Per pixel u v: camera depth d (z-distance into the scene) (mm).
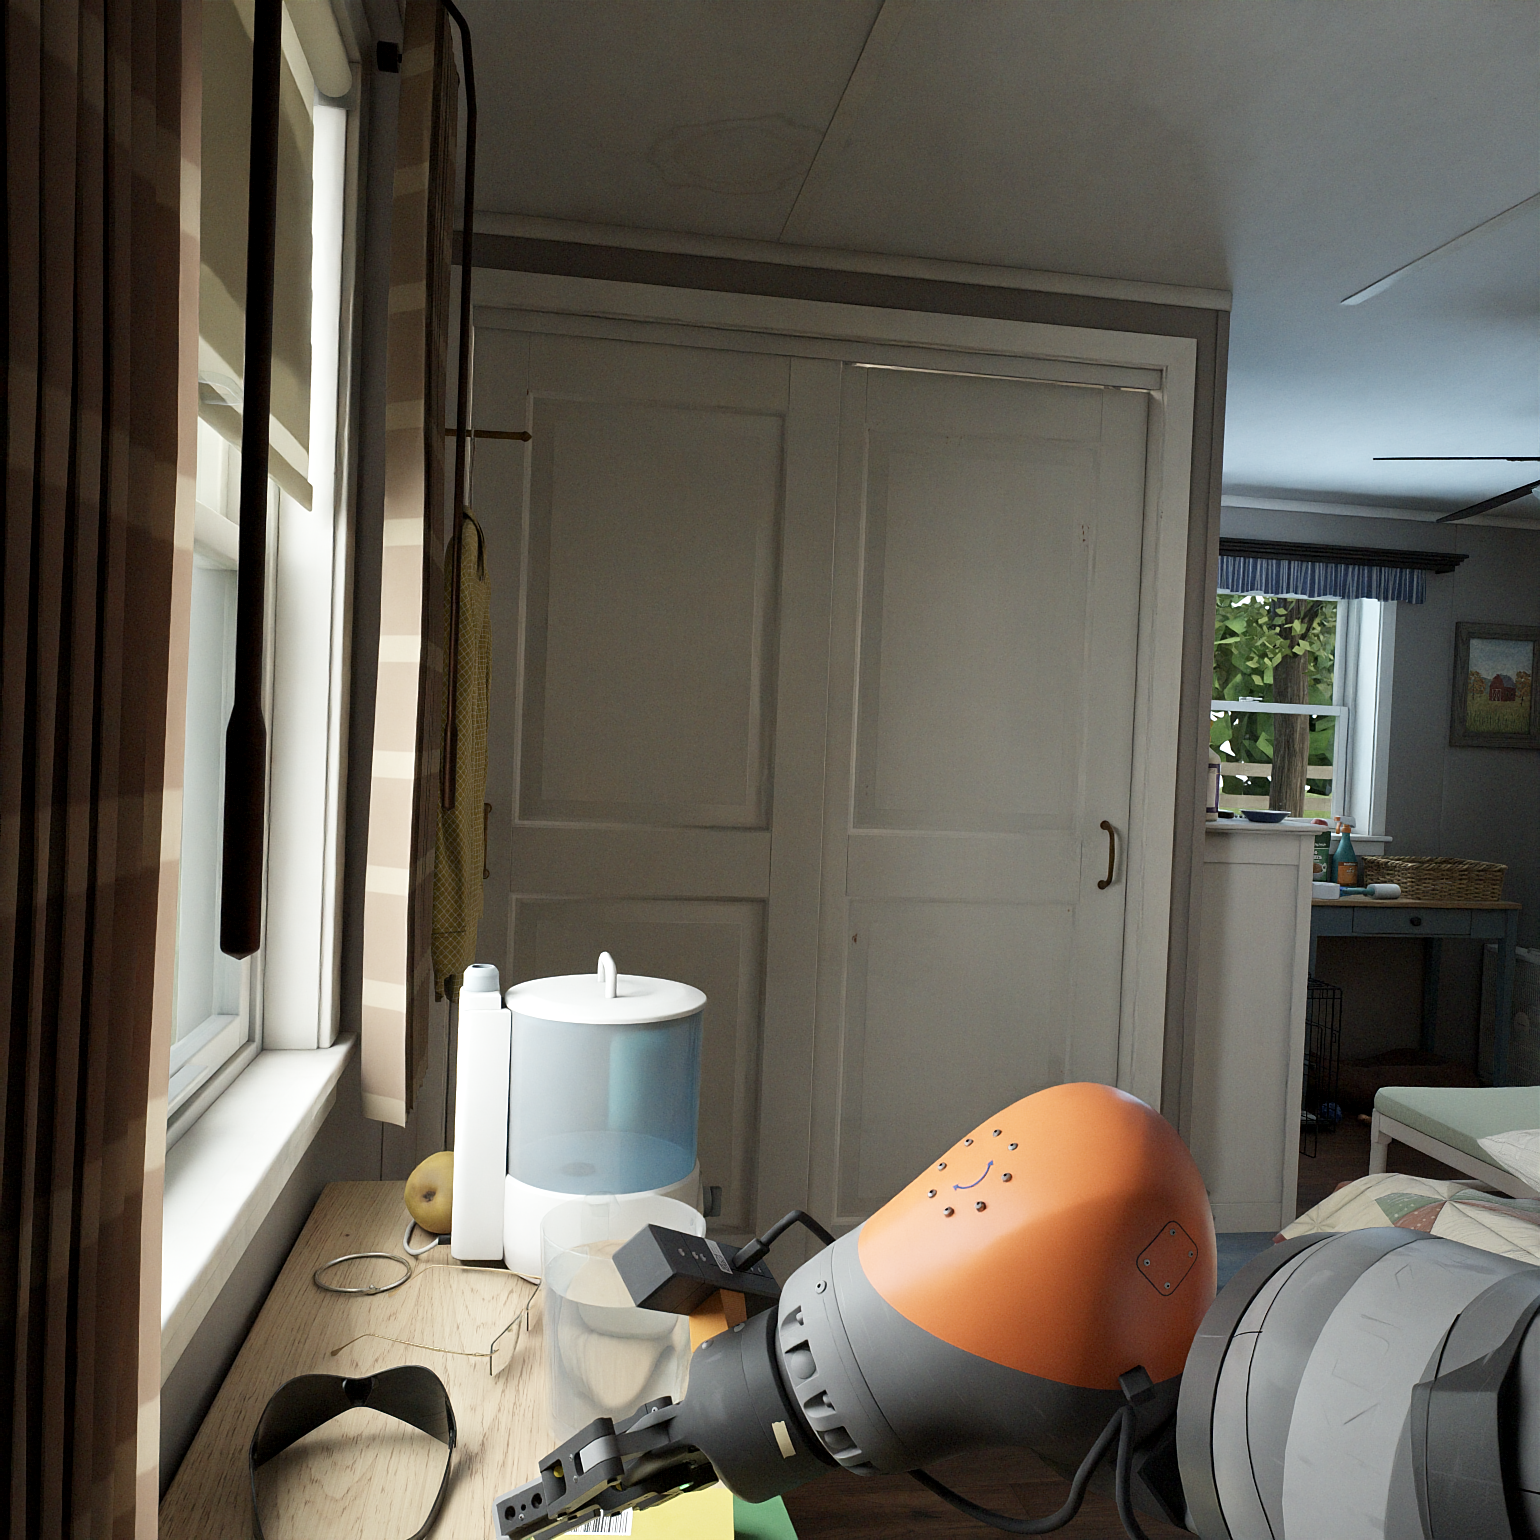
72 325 355
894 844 2528
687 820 2429
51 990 370
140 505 421
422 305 1244
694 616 2412
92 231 372
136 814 424
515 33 1712
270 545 1251
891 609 2514
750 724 2438
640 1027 1081
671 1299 584
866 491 2505
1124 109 1849
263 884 1264
